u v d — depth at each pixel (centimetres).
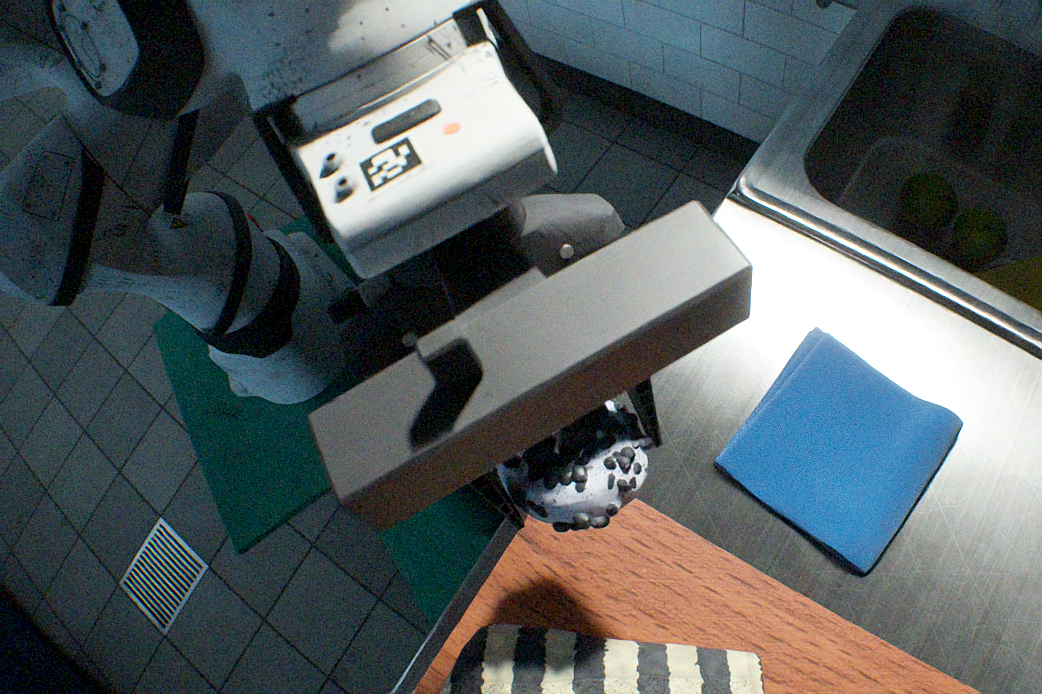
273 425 70.5
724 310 19.5
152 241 47.2
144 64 18.7
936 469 48.7
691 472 50.2
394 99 19.6
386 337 26.3
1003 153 79.2
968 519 48.1
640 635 45.7
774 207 58.5
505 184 18.5
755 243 57.3
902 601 46.1
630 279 18.7
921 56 74.7
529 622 46.3
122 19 17.7
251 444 69.7
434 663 45.3
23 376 158.9
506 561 47.9
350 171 18.1
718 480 50.0
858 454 49.5
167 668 128.9
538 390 17.4
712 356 53.6
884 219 81.8
